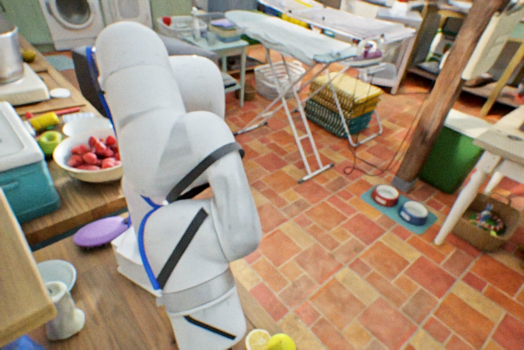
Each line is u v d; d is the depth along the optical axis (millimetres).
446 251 2082
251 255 1923
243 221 338
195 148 341
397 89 4064
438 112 2114
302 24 3307
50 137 1031
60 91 1365
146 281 712
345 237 2097
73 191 937
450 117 2384
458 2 3726
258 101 3525
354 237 2104
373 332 1633
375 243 2081
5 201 334
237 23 2384
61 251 779
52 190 842
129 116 350
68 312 609
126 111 351
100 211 912
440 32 4051
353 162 2768
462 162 2346
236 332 355
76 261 761
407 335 1638
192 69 473
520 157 1560
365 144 3006
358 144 2967
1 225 310
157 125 347
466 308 1785
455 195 2528
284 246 1996
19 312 250
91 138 956
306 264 1908
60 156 927
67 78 3535
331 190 2451
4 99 1212
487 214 2225
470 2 3730
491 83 3867
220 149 342
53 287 594
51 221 847
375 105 3059
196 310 331
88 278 731
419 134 2257
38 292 262
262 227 2101
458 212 1928
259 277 1816
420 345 1606
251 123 2824
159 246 333
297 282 1810
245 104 3442
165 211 345
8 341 250
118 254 704
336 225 2172
